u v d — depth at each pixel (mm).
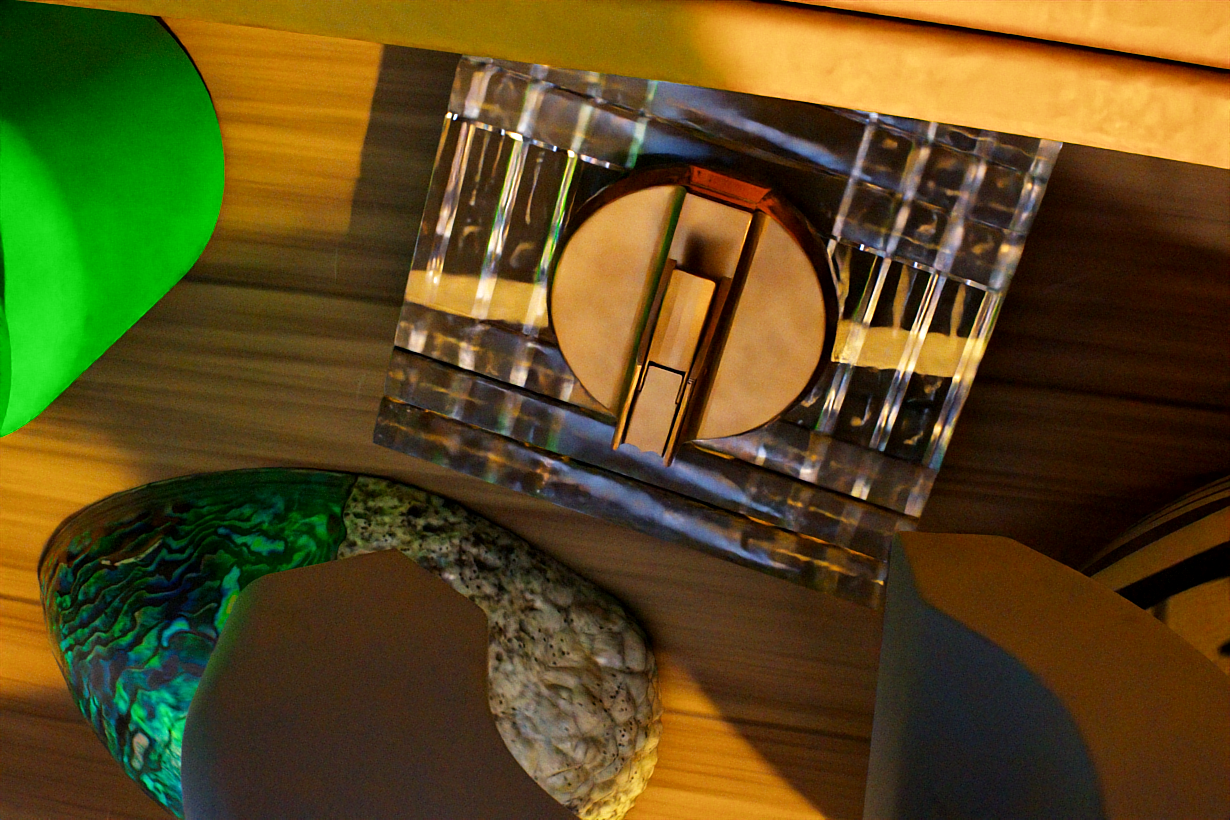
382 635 169
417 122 378
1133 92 128
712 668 419
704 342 323
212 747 148
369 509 408
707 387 336
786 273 325
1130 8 125
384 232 390
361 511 407
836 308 329
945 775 177
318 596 181
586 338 337
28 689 464
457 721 151
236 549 410
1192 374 368
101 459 429
